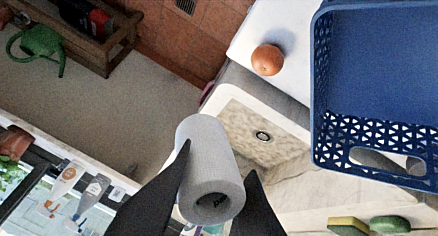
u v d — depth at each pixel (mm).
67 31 1383
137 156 1533
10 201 1257
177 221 1487
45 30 1400
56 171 1281
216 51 1647
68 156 1264
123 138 1548
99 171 1244
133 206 103
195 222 162
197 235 1113
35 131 1163
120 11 1714
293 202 860
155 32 1738
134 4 1612
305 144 929
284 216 900
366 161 494
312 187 807
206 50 1676
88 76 1635
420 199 517
